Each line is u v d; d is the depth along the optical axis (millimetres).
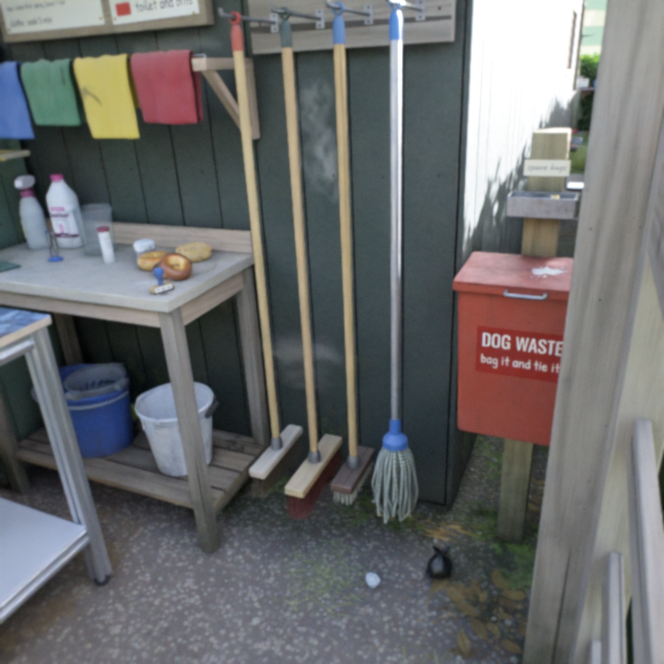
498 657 1478
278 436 1821
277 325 1952
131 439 2119
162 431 1844
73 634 1597
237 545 1872
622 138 873
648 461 771
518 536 1805
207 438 1946
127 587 1737
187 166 1846
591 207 926
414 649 1509
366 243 1707
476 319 1341
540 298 1221
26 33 1838
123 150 1920
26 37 1844
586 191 920
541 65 2865
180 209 1921
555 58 3550
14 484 2150
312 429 1746
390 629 1566
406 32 1408
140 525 1977
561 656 1315
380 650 1511
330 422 2027
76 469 1598
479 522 1916
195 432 1672
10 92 1728
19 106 1735
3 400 2108
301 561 1798
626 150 877
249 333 1900
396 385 1567
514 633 1538
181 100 1512
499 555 1784
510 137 2185
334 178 1666
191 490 1757
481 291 1296
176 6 1606
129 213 2015
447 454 1905
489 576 1712
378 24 1426
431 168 1548
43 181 2112
